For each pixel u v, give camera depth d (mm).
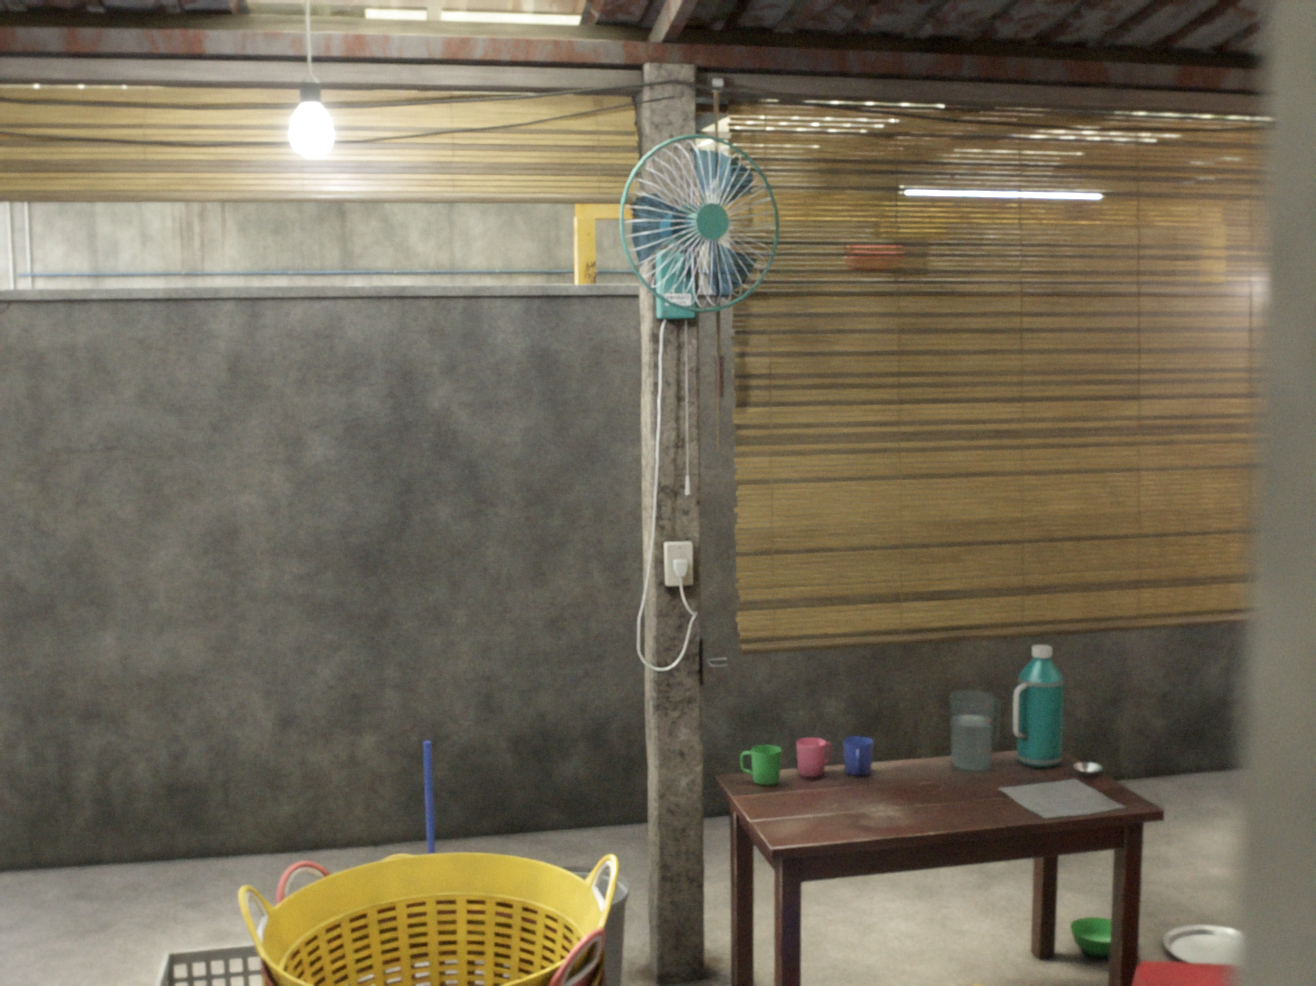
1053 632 3851
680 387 3520
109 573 4498
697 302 3507
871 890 4332
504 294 4656
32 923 4113
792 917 3158
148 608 4537
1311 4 122
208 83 3264
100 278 7613
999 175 3752
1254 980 136
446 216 7975
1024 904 4197
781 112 3613
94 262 7597
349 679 4704
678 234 3167
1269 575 132
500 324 4677
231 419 4526
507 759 4853
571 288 4702
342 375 4586
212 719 4622
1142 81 3713
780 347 3650
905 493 3753
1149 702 5373
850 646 3727
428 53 3313
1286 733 130
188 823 4643
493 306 4665
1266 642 133
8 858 4530
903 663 5131
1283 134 127
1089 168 3815
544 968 2953
